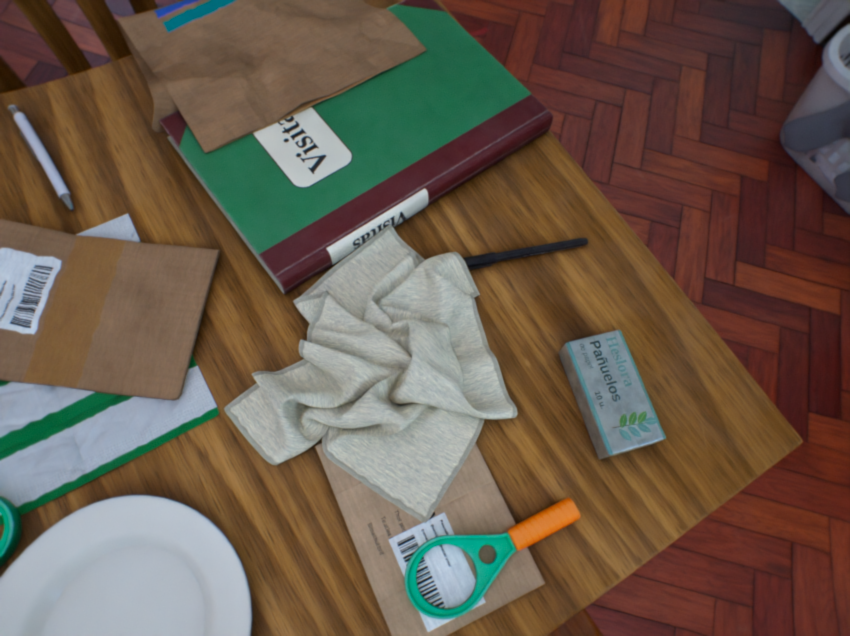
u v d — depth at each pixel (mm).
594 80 1638
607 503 481
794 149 1491
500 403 500
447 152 567
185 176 570
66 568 426
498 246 564
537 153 608
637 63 1675
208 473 469
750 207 1512
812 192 1545
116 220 547
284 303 528
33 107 589
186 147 550
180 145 550
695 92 1649
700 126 1603
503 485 480
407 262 536
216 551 433
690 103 1632
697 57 1701
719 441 506
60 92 598
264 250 515
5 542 430
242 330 515
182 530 437
